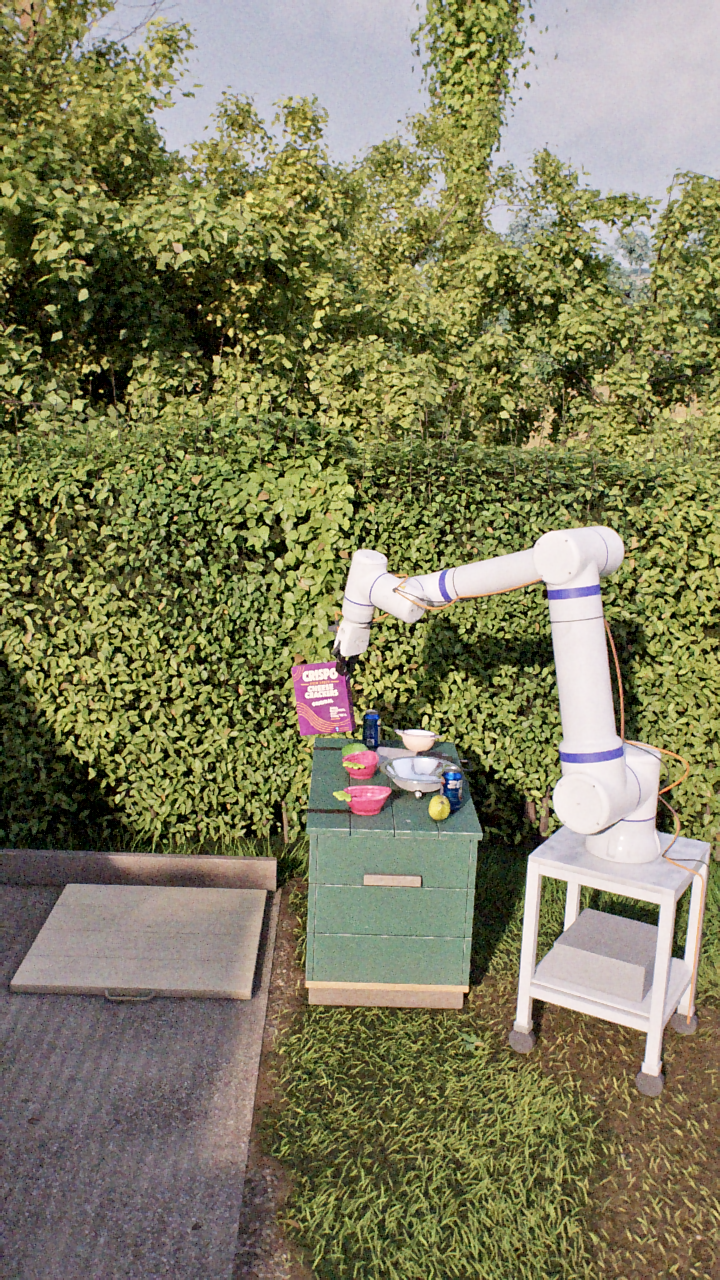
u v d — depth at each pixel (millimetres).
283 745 4333
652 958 2991
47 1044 3043
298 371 7128
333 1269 2300
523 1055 3085
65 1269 2268
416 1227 2426
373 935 3228
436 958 3244
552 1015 3273
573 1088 2944
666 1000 2971
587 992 2996
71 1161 2586
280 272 6755
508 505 4161
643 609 4190
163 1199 2475
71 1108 2776
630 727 4210
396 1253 2350
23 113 6838
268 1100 2842
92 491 4123
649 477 4466
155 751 4183
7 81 6758
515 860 4199
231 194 6901
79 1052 3012
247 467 4114
